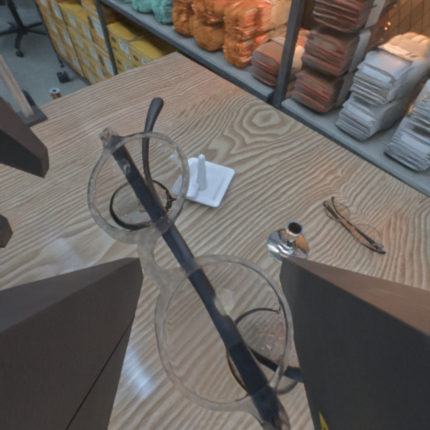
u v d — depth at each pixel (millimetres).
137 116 719
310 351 77
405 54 646
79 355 57
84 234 508
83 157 626
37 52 2705
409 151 649
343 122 739
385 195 582
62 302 51
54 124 692
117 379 80
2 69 605
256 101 772
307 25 1146
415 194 586
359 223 538
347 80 763
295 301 91
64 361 52
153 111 138
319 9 644
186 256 111
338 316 60
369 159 718
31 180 582
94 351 65
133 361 389
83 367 59
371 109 683
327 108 788
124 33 1446
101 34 1579
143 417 352
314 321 74
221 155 640
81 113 721
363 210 557
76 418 56
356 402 52
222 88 807
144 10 1196
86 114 719
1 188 567
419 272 480
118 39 1470
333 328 62
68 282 64
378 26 716
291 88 893
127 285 90
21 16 3173
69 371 53
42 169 97
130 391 368
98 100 757
